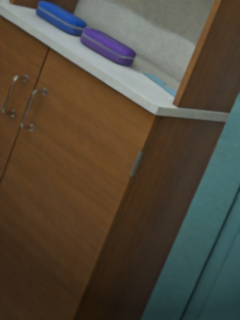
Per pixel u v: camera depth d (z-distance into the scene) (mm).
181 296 1973
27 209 2190
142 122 1972
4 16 2310
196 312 1972
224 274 1936
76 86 2120
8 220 2234
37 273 2145
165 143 2009
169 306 1985
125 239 2057
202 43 1956
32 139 2203
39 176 2173
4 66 2304
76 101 2115
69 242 2082
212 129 2112
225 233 1938
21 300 2174
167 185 2081
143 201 2043
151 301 2001
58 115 2150
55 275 2103
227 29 1992
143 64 2302
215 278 1951
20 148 2230
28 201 2191
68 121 2125
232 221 1931
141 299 2210
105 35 2250
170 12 2328
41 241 2146
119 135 2013
